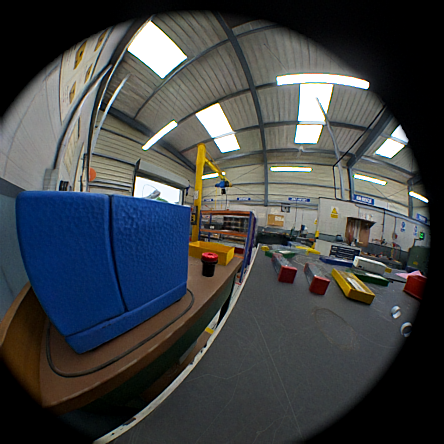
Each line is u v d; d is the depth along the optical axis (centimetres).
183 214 17.0
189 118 277.1
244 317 7.1
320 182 278.7
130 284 10.9
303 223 362.0
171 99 188.1
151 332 12.2
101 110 141.9
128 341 9.6
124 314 10.3
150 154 385.9
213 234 618.1
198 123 300.8
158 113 243.9
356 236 93.9
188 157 555.8
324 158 232.7
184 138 397.6
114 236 9.0
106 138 216.5
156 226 13.2
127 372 5.9
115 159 271.7
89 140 49.5
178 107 223.5
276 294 9.6
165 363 14.1
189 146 453.6
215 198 630.9
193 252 50.5
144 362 8.2
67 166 23.9
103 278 8.2
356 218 86.1
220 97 172.3
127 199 9.4
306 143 226.7
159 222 13.5
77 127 17.6
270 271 15.9
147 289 13.1
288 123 181.6
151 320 14.5
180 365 39.0
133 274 11.2
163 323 14.4
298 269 15.9
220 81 116.5
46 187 11.1
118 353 7.4
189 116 255.9
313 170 286.2
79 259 6.2
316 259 21.6
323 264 17.3
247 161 477.3
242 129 287.2
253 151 402.7
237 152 447.4
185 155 535.9
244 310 7.9
